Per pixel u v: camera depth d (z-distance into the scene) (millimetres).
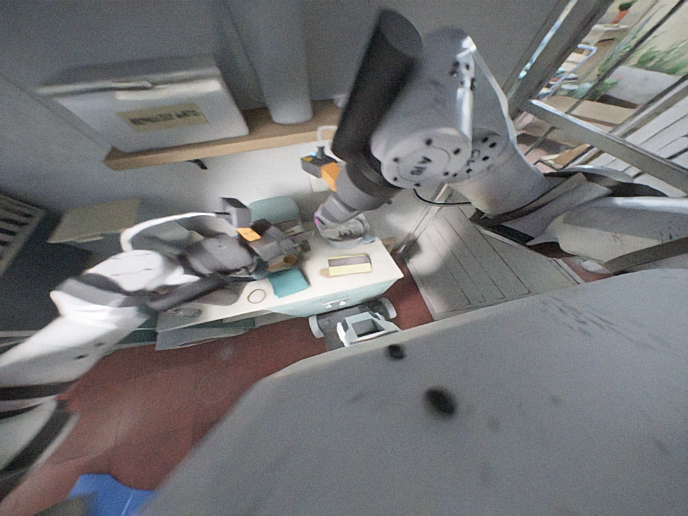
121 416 1049
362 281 651
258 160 520
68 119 354
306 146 514
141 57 306
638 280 64
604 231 174
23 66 288
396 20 98
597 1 335
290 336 1249
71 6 252
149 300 231
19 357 171
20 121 340
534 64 441
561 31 386
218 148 321
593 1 339
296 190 657
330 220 294
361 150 177
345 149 169
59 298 187
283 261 671
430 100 112
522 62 441
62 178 448
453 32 118
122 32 280
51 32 266
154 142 305
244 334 1268
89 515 71
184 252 248
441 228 964
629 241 158
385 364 51
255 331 1276
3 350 542
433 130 109
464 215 783
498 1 339
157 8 268
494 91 144
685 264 130
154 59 283
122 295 193
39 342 179
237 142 320
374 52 101
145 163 316
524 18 369
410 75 125
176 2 267
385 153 137
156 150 314
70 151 399
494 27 372
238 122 309
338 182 228
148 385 1126
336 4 301
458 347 51
